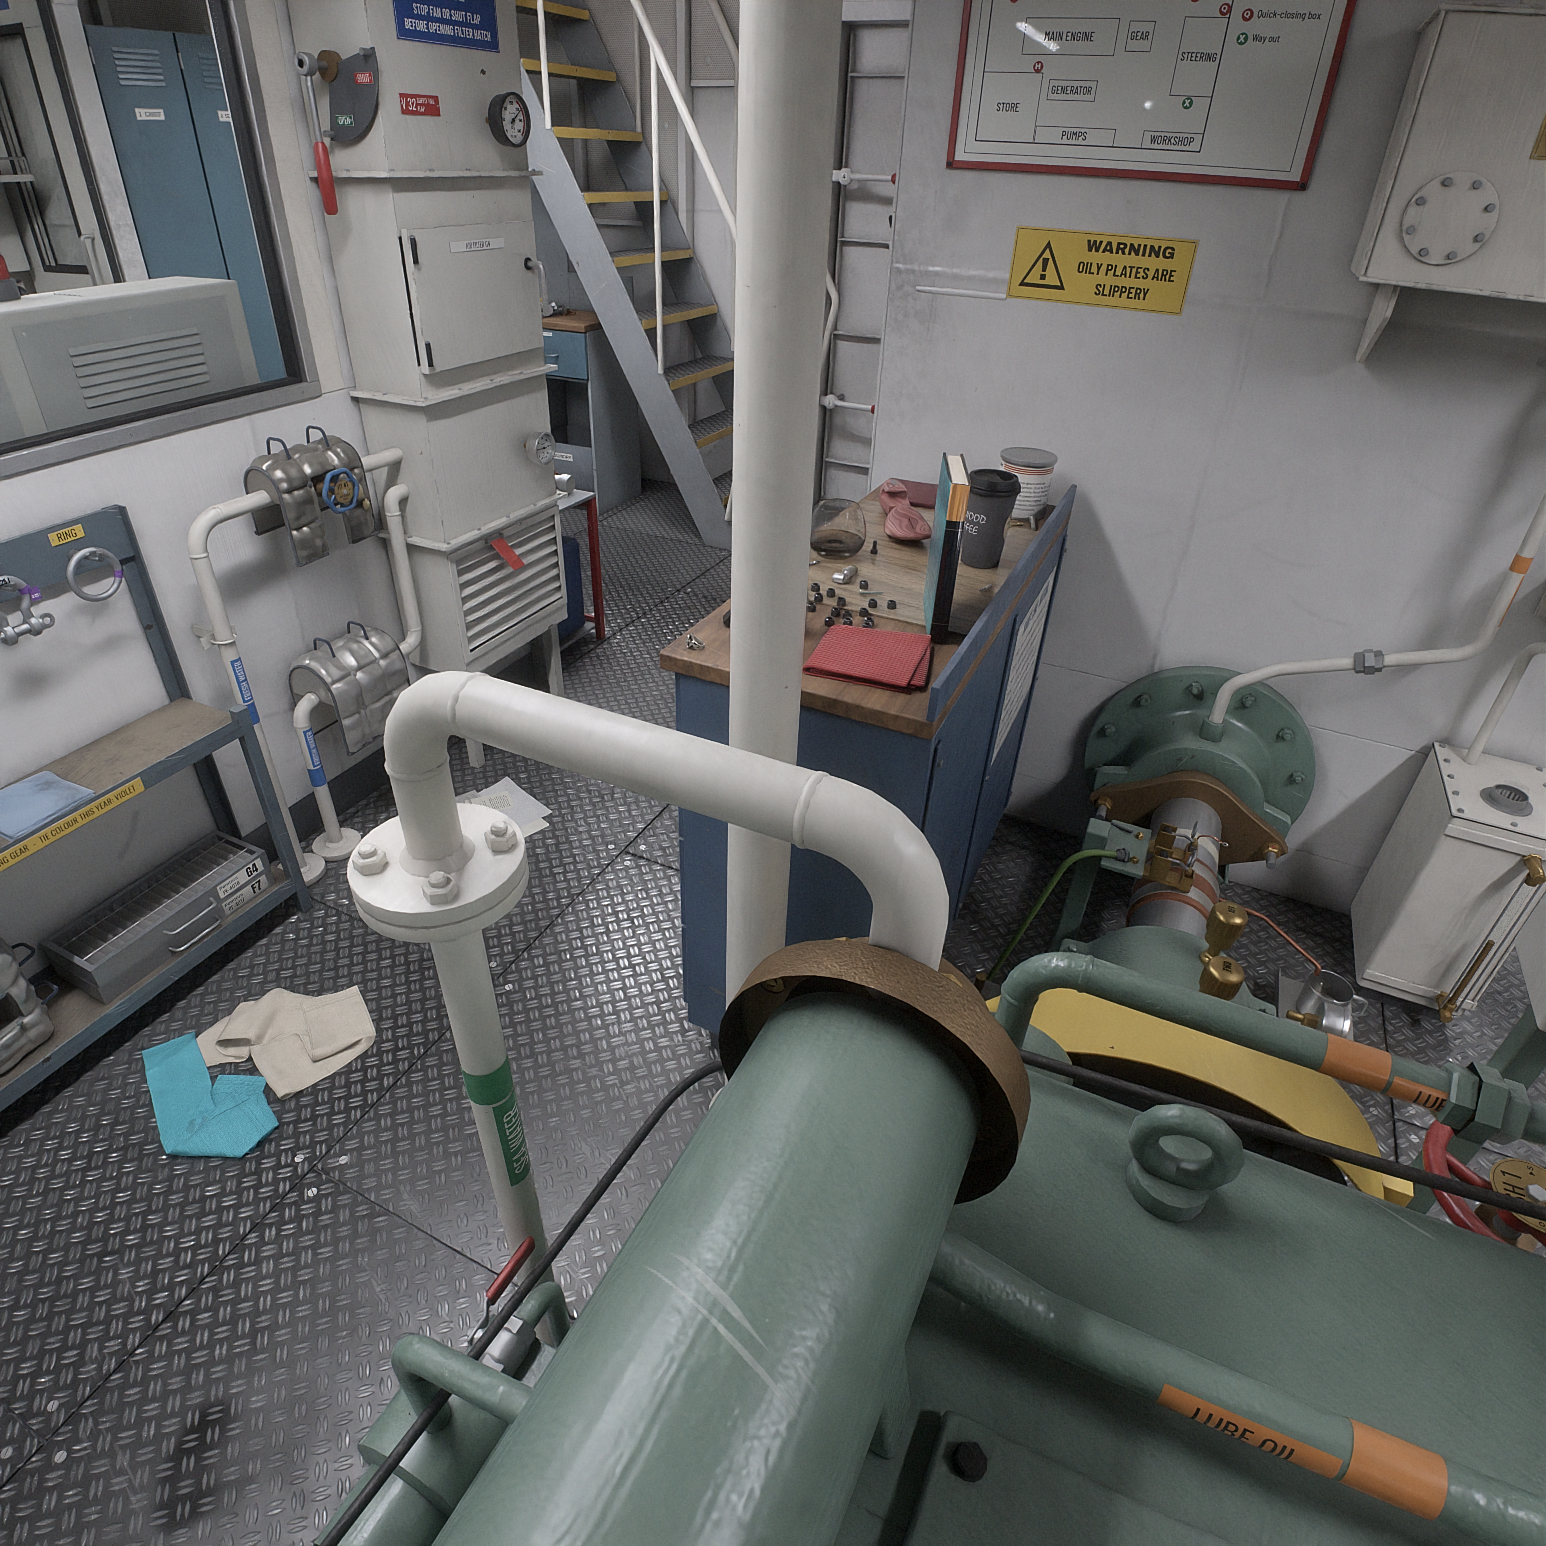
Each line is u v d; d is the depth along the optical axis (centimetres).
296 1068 169.6
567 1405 38.6
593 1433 37.0
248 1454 117.8
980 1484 51.5
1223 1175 64.8
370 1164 154.6
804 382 91.0
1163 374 175.8
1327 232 153.2
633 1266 44.7
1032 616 177.6
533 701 62.9
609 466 429.3
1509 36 115.2
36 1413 119.8
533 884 215.6
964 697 132.0
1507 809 164.8
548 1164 156.0
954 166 172.6
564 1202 150.4
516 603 246.7
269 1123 158.6
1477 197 124.9
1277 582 185.5
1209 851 176.0
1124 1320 61.0
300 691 206.3
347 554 214.9
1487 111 120.1
